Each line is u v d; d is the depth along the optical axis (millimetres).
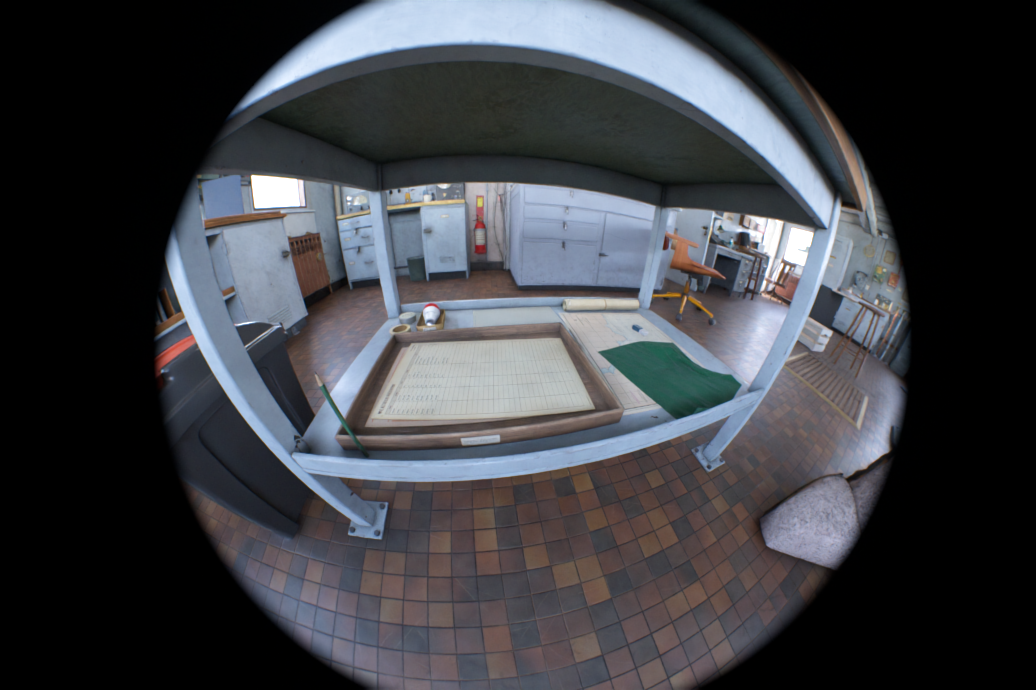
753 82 79
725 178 396
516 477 558
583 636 220
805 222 243
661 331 729
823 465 407
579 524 444
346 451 276
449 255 2211
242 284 640
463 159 535
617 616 248
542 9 57
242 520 218
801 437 557
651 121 257
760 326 1765
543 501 499
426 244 2107
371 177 458
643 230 1886
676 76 89
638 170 568
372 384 408
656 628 209
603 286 2183
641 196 681
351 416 313
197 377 134
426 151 460
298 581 188
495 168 568
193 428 110
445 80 177
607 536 412
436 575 314
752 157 142
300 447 234
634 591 290
